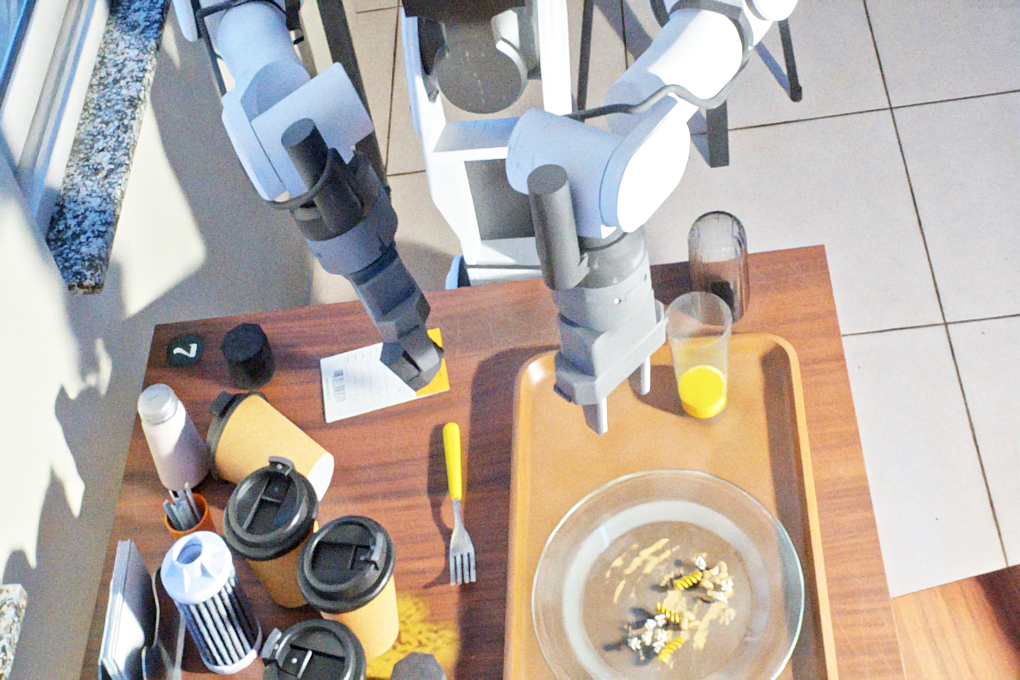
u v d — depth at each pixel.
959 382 2.442
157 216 1.925
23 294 1.506
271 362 1.641
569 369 1.314
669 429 1.509
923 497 2.314
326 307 1.702
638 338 1.322
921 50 2.973
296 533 1.371
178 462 1.532
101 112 1.798
